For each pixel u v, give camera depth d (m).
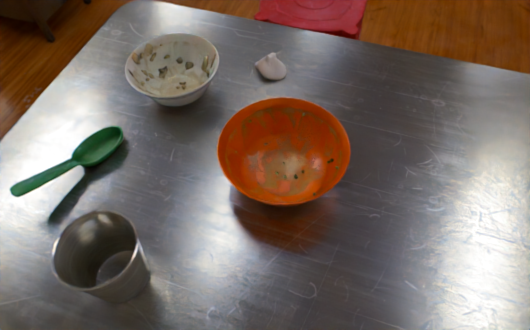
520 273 0.406
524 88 0.547
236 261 0.420
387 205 0.452
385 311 0.388
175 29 0.635
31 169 0.491
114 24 0.646
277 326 0.383
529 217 0.440
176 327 0.385
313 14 1.095
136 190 0.471
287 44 0.609
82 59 0.601
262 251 0.425
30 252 0.431
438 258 0.416
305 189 0.455
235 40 0.617
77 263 0.381
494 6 1.850
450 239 0.428
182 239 0.435
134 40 0.623
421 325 0.380
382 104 0.537
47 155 0.503
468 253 0.419
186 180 0.477
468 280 0.403
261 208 0.454
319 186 0.448
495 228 0.434
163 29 0.636
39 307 0.398
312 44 0.608
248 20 0.644
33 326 0.388
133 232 0.376
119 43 0.620
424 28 1.774
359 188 0.465
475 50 1.686
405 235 0.432
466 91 0.547
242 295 0.400
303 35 0.620
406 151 0.493
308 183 0.460
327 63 0.584
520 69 1.617
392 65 0.578
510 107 0.529
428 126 0.514
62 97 0.558
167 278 0.411
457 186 0.464
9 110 1.558
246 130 0.470
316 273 0.411
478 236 0.429
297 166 0.474
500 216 0.441
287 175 0.468
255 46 0.608
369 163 0.485
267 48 0.605
